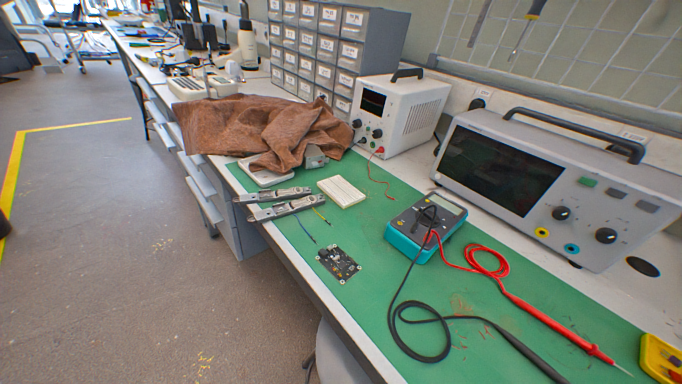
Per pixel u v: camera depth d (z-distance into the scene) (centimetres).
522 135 39.0
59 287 99.6
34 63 307.7
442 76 63.3
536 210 38.7
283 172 46.2
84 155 172.5
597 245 34.3
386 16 58.8
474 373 24.6
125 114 230.9
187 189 156.2
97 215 131.3
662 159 40.9
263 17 131.6
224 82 73.8
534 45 54.5
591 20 47.2
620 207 31.3
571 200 34.9
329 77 72.5
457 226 39.3
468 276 34.0
